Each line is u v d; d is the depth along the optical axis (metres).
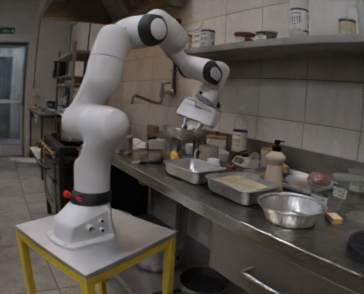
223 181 0.949
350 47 0.931
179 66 1.268
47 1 2.060
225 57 1.615
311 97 1.319
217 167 1.137
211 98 1.279
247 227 0.721
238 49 1.321
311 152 1.310
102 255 0.778
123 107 3.039
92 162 0.834
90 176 0.844
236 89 1.728
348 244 0.581
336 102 1.210
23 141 5.113
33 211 2.807
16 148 5.173
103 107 0.812
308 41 0.999
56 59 5.207
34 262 1.901
